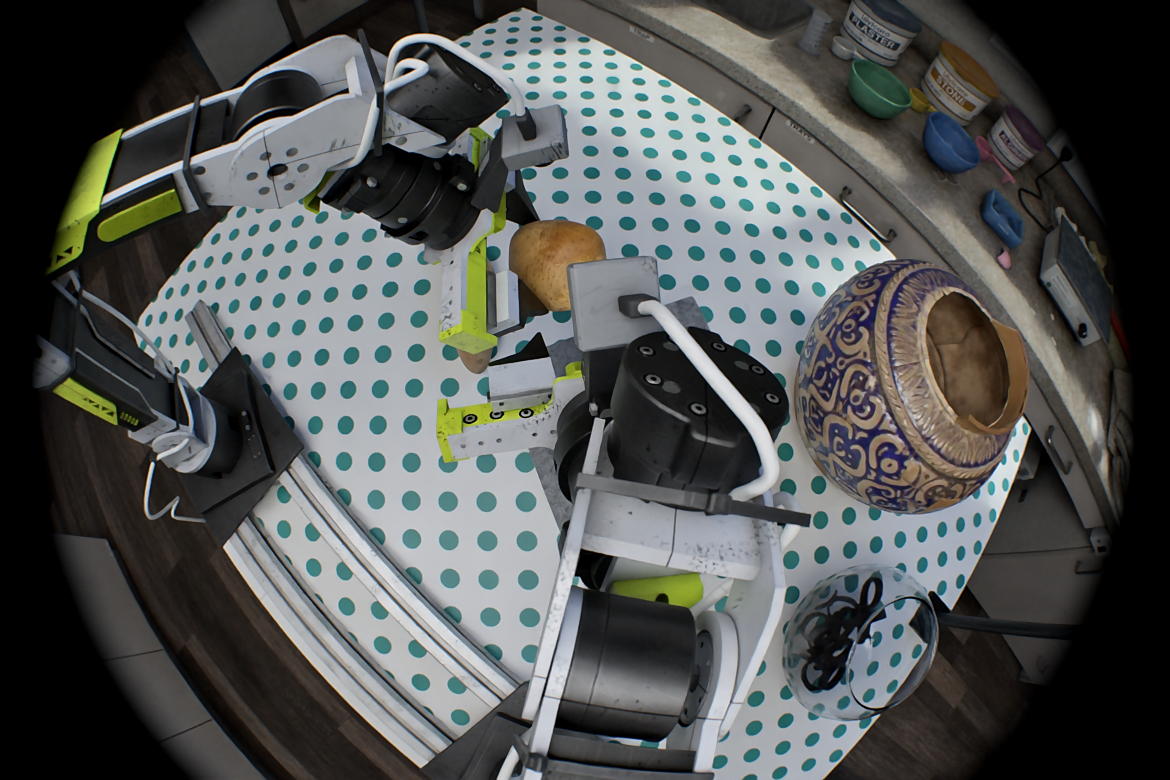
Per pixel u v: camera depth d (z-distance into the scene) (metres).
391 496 0.560
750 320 0.634
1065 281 0.542
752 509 0.148
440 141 0.234
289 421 0.574
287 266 0.628
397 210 0.274
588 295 0.203
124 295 1.486
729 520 0.173
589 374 0.232
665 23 0.700
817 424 0.462
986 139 0.711
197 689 1.121
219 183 0.181
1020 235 0.597
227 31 1.339
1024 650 1.093
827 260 0.666
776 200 0.688
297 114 0.172
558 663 0.141
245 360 0.549
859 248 0.677
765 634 0.138
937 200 0.633
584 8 0.805
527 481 0.572
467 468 0.573
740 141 0.715
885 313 0.392
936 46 0.716
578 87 0.730
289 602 0.487
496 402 0.276
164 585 1.218
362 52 0.209
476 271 0.323
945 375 0.538
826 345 0.442
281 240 0.639
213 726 0.987
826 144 0.681
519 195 0.375
